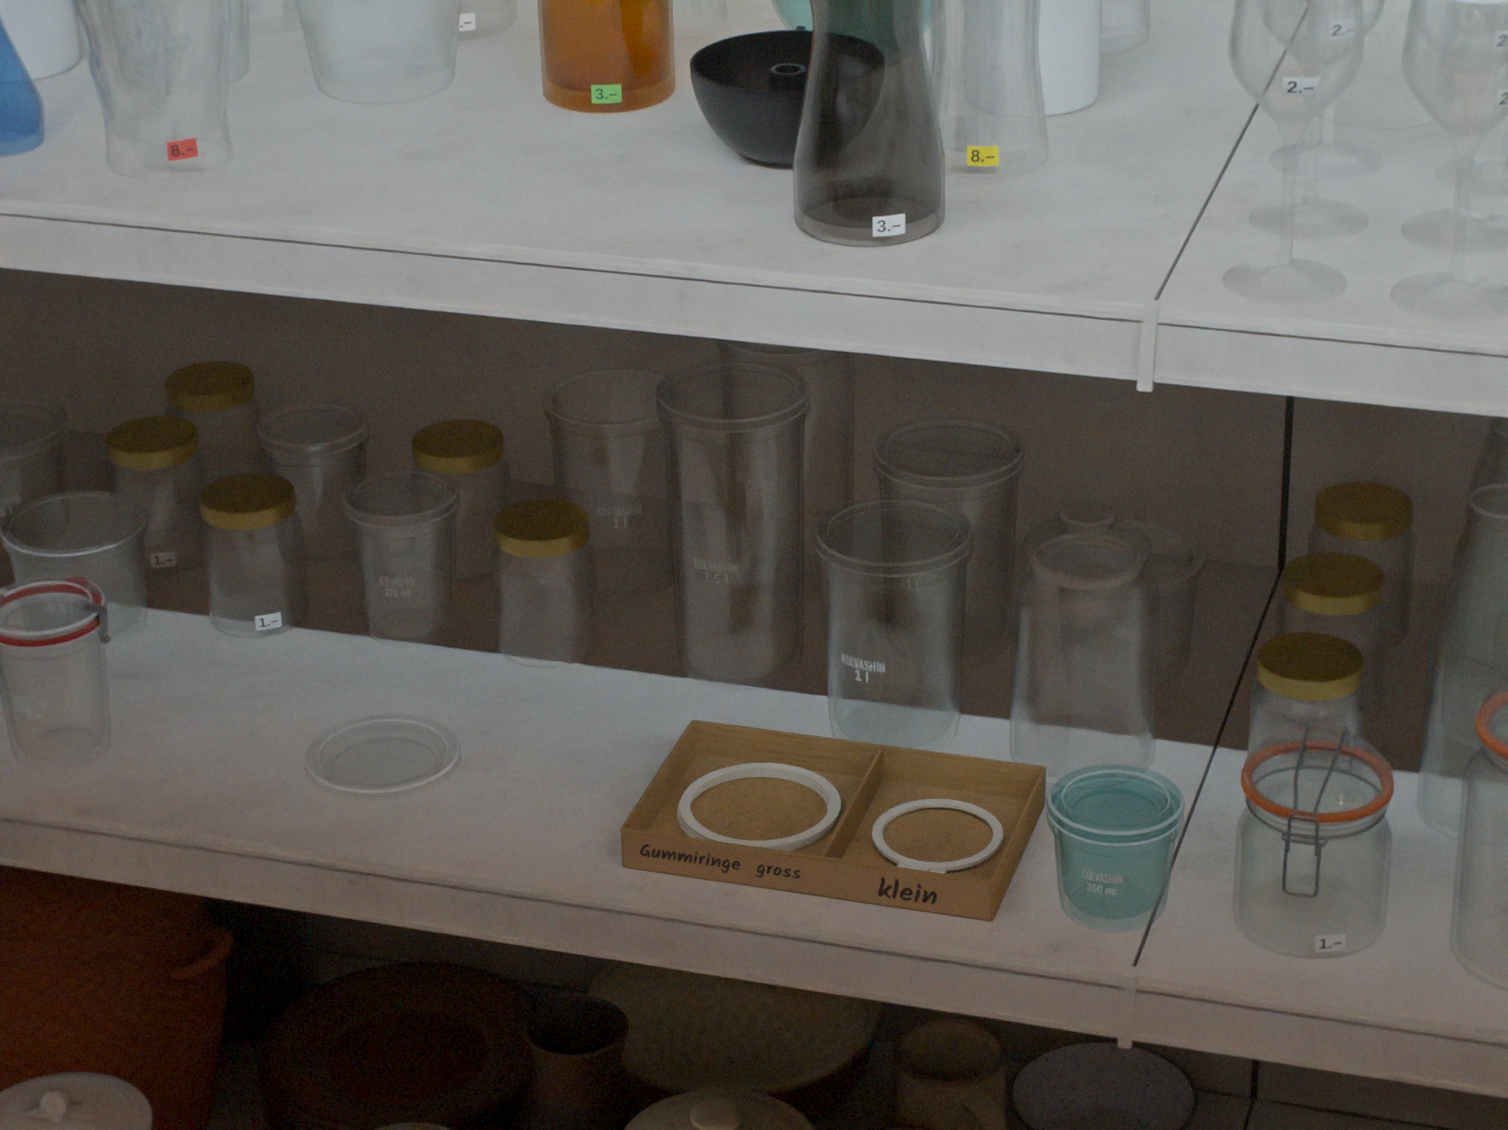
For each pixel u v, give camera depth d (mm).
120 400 2807
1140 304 1870
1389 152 2076
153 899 2631
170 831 2252
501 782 2296
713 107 2049
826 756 2284
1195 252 1936
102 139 2160
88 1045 2623
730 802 2258
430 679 2429
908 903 2137
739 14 2358
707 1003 2820
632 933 2165
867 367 2581
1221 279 1899
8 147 2151
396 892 2210
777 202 2026
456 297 1991
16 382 2831
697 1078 2796
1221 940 2099
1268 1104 2766
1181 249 1948
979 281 1906
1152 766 2292
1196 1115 2755
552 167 2091
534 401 2685
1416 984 2050
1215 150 2087
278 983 2868
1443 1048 2020
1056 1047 2762
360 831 2243
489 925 2195
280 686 2426
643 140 2131
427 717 2379
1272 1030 2049
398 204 2040
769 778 2285
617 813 2255
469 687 2417
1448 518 2490
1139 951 2099
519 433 2703
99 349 2791
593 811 2258
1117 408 2532
